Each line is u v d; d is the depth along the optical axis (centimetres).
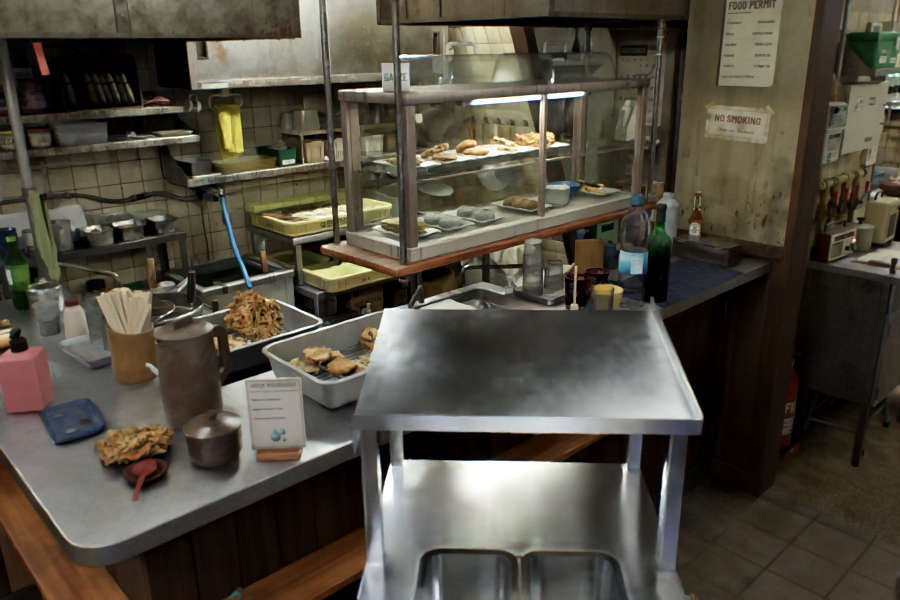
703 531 276.2
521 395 114.9
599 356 124.8
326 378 179.2
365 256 216.6
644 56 555.1
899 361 317.5
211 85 324.8
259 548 157.2
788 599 241.9
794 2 246.4
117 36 205.9
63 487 135.8
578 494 139.6
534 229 242.9
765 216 269.8
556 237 476.3
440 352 127.0
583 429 106.1
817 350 317.9
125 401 169.0
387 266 206.4
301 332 201.6
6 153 281.7
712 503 293.1
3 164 308.0
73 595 155.0
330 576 159.7
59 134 303.2
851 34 304.2
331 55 363.1
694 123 281.8
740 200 275.3
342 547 168.9
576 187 271.6
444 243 216.4
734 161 273.7
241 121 375.4
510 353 126.3
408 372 121.5
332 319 366.3
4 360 160.2
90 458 145.4
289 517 161.0
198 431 139.9
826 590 245.6
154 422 159.2
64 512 128.4
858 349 305.4
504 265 264.9
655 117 276.2
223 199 346.9
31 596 237.0
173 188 359.2
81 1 198.0
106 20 203.2
